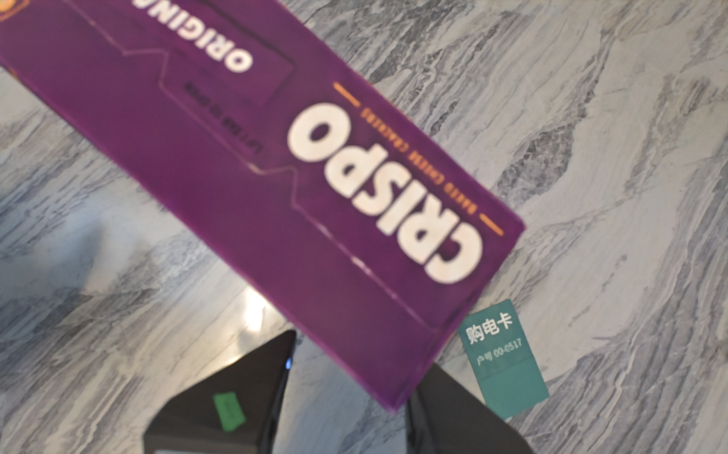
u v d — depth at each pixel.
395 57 0.346
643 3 0.406
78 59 0.091
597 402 0.319
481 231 0.099
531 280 0.329
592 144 0.364
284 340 0.136
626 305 0.339
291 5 0.338
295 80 0.098
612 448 0.314
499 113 0.353
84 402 0.259
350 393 0.288
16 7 0.091
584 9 0.392
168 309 0.278
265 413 0.095
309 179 0.094
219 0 0.099
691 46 0.407
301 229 0.092
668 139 0.380
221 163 0.092
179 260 0.285
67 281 0.270
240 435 0.087
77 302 0.269
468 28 0.364
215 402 0.097
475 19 0.367
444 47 0.356
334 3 0.345
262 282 0.088
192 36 0.096
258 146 0.093
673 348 0.339
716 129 0.392
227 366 0.114
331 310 0.090
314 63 0.100
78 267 0.273
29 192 0.276
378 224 0.095
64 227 0.276
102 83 0.090
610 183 0.359
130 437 0.260
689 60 0.403
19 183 0.276
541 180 0.348
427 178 0.100
